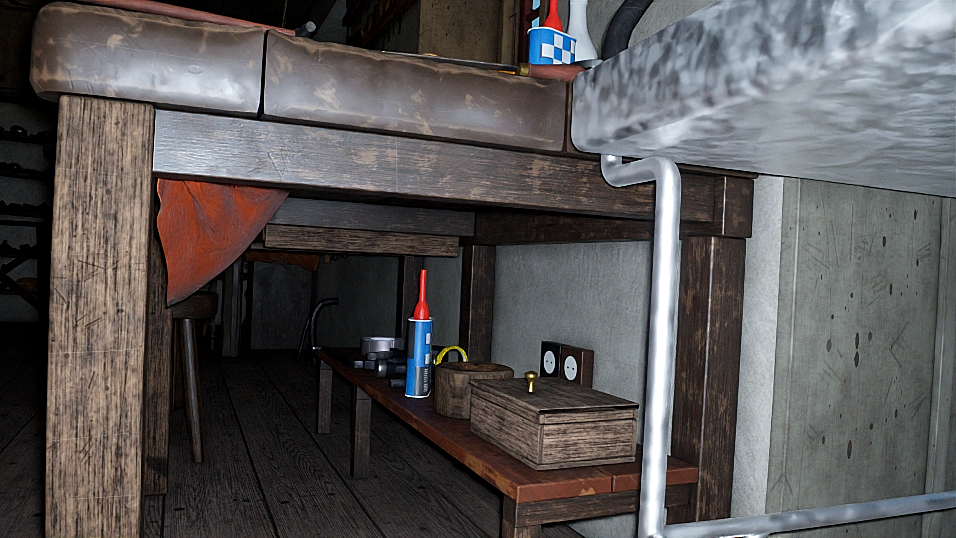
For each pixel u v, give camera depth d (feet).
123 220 2.222
